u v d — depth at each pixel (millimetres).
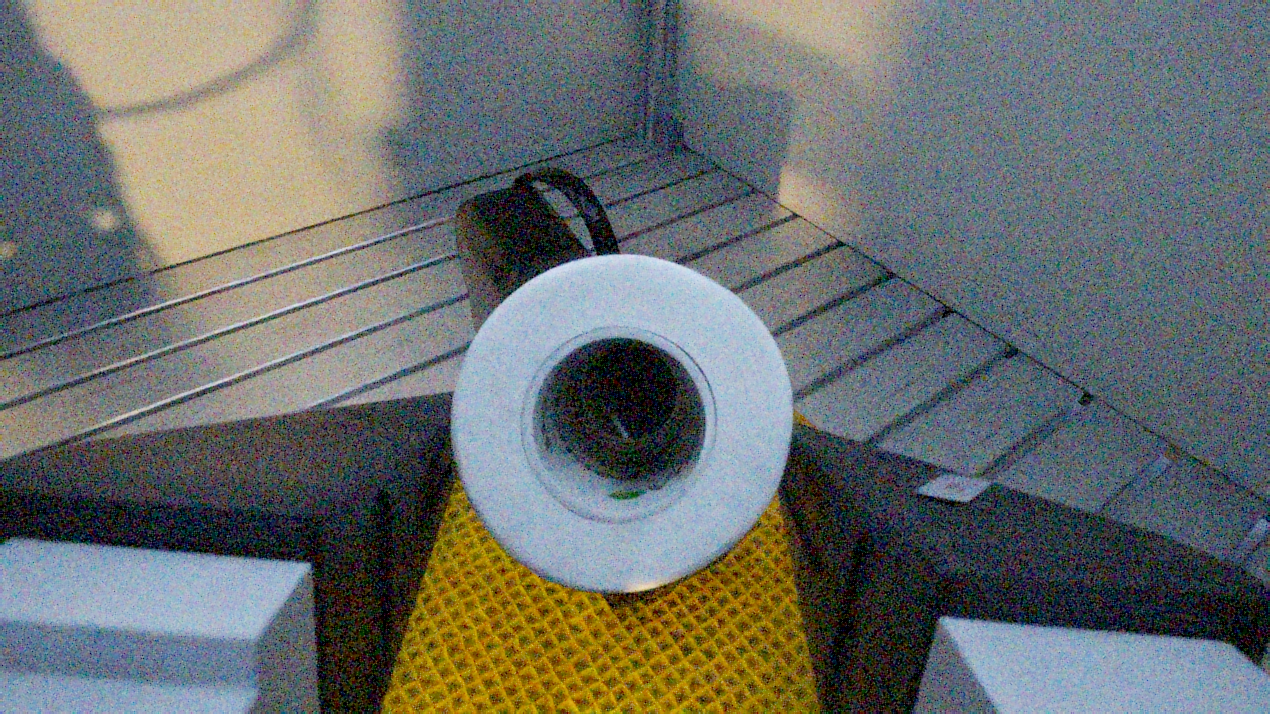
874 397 517
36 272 568
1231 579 53
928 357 552
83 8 494
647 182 763
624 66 792
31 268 565
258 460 60
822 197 679
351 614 60
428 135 701
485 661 361
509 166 778
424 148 706
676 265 88
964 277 579
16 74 493
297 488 54
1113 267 478
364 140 665
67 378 516
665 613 382
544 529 86
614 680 355
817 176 674
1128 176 450
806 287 621
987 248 552
